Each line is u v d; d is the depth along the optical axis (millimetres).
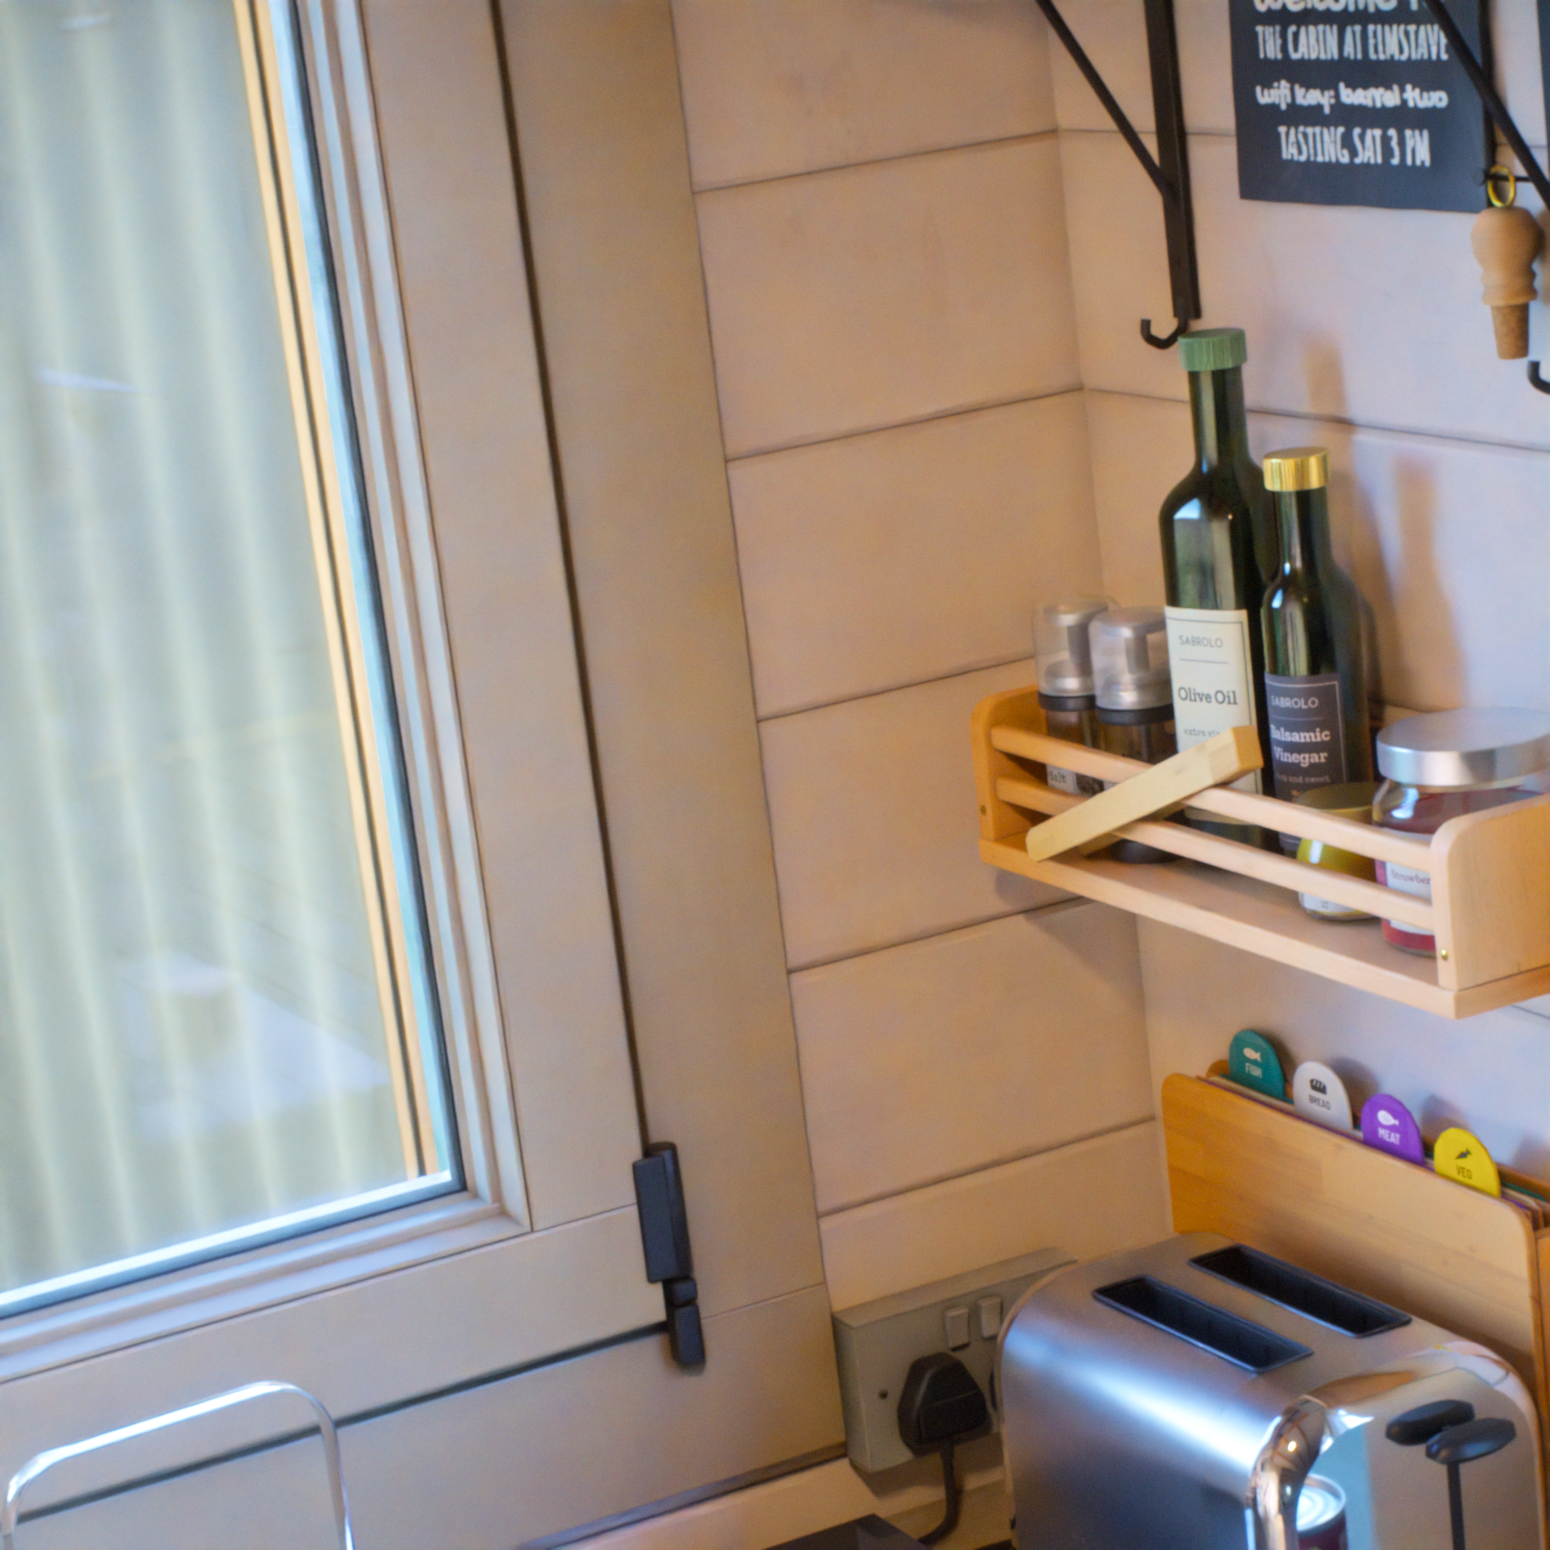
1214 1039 2357
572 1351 2277
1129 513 2309
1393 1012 2188
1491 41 1925
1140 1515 2092
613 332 2164
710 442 2202
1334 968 1995
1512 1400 2037
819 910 2308
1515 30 1908
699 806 2241
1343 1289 2122
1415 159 1980
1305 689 2066
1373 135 2006
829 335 2243
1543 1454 2084
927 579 2299
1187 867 2174
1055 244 2297
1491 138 1932
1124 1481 2098
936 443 2286
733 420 2227
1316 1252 2232
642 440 2184
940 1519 2385
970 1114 2380
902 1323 2346
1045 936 2380
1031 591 2331
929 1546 2351
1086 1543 2150
